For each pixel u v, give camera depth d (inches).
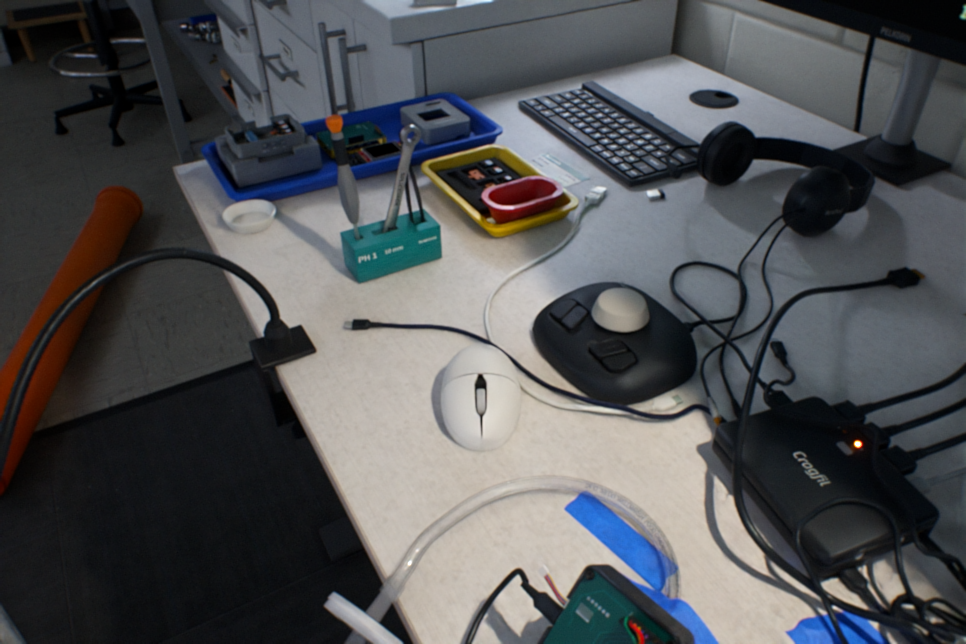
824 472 19.46
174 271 81.65
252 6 70.27
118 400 65.76
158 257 20.91
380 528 19.71
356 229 28.04
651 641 14.53
